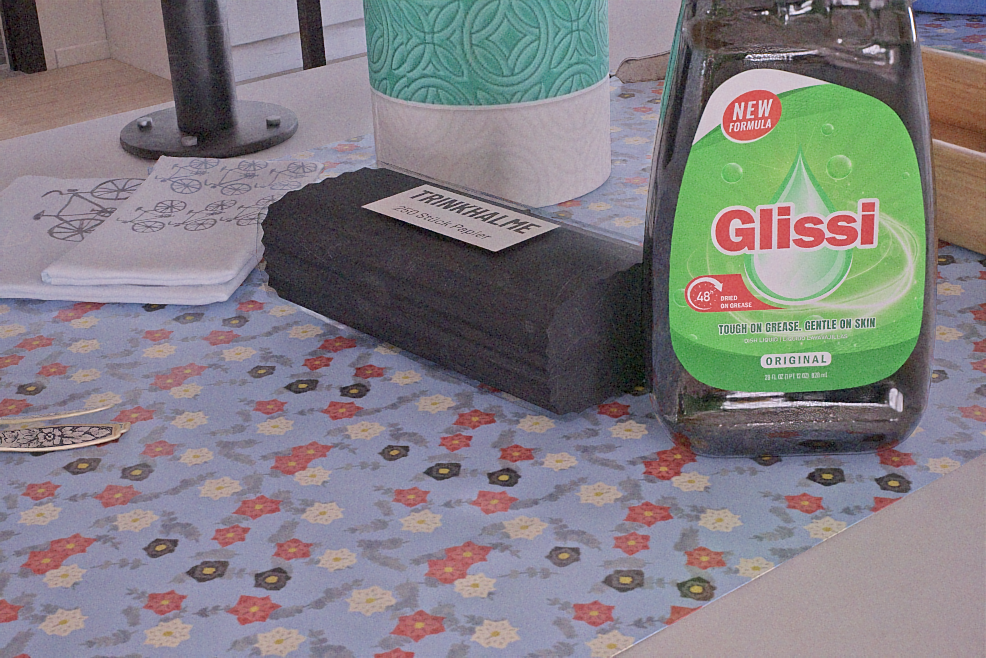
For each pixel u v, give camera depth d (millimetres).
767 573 539
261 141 1013
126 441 649
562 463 614
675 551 552
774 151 559
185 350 730
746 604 522
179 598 540
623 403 659
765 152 559
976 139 927
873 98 550
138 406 679
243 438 646
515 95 855
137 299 776
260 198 875
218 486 611
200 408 674
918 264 576
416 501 592
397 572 548
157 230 843
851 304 582
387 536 570
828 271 577
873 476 593
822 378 593
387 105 888
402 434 643
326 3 4762
